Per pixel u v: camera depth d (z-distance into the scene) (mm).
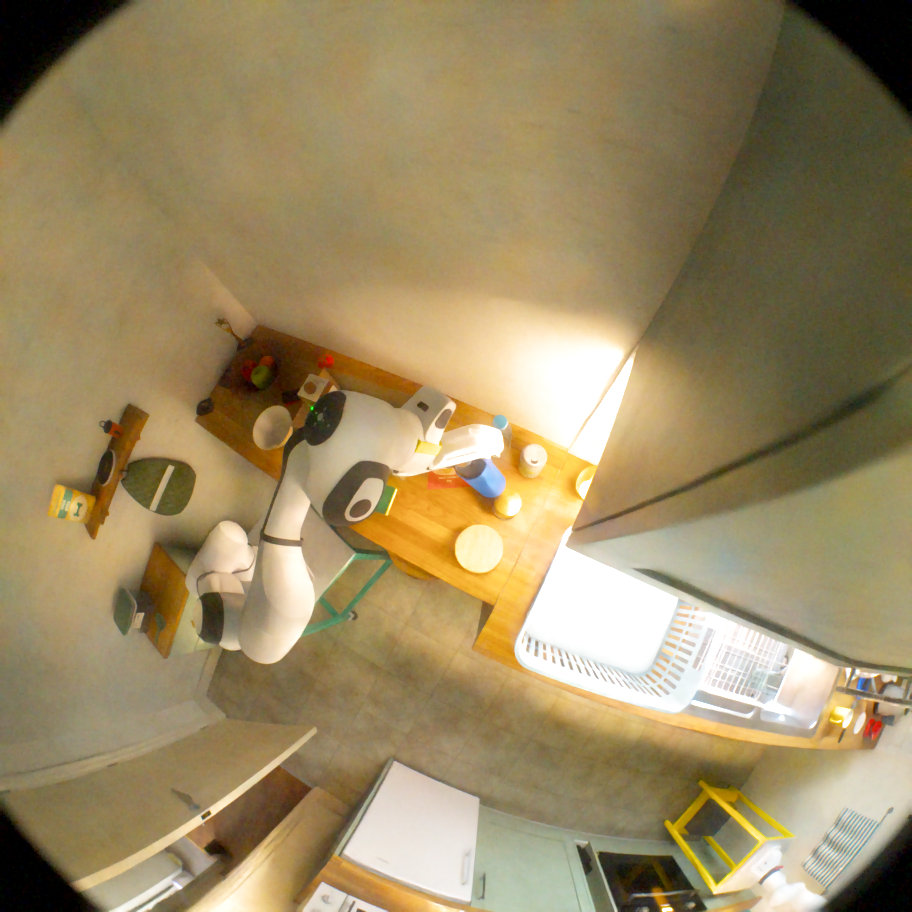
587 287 399
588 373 577
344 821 1194
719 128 127
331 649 1658
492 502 900
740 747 1187
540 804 1284
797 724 579
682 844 809
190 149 325
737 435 103
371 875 569
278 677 1622
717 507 103
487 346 662
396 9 106
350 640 1666
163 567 1002
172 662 1266
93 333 555
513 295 487
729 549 123
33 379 402
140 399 817
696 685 535
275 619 422
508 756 1409
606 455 360
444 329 675
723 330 143
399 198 383
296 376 1075
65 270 371
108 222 420
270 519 478
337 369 1064
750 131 104
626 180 232
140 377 786
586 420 736
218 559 710
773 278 92
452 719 1502
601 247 328
